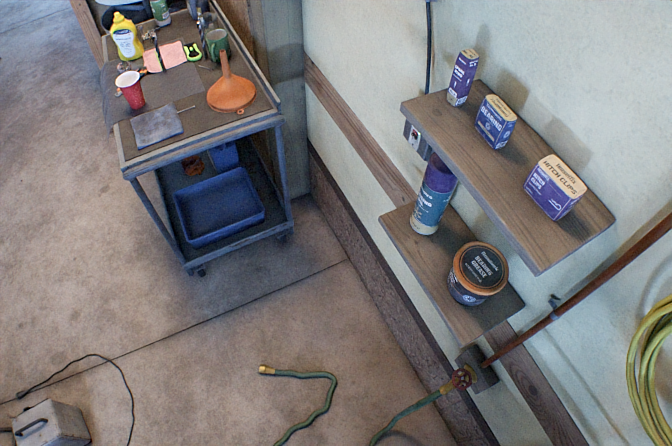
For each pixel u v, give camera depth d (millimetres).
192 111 1190
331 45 1151
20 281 1761
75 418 1346
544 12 470
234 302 1756
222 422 1468
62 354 1575
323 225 1991
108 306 1718
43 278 1778
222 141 1035
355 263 1812
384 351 1648
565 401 723
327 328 1701
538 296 713
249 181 1773
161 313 1713
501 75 598
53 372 1526
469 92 620
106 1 1534
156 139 1115
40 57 2887
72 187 2102
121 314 1700
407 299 1363
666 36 336
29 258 1837
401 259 1292
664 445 435
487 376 962
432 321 1239
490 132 542
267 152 1954
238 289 1792
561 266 628
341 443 1439
